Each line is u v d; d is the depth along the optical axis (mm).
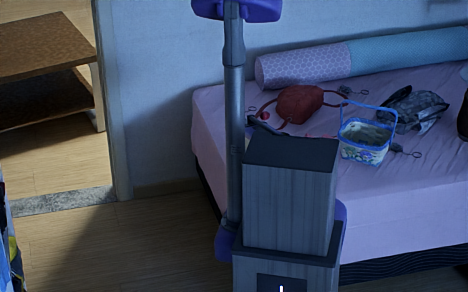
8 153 4385
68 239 3795
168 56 3647
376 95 3594
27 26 4558
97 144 4424
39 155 4359
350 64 3649
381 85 3653
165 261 3648
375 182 3090
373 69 3697
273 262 2230
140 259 3665
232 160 2316
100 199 4024
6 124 4300
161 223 3864
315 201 2111
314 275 2221
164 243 3747
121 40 3557
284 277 2248
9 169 4265
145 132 3836
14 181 4178
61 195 4062
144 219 3892
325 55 3624
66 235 3819
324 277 2217
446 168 3142
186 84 3743
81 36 4437
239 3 2046
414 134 3336
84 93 4530
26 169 4260
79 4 5882
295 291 2267
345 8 3706
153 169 3959
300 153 2118
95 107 4417
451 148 3245
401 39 3701
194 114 3680
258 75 3624
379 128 3190
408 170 3140
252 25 3652
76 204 3999
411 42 3698
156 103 3764
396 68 3744
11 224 2521
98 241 3776
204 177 3747
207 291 3486
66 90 4563
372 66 3681
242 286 2307
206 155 3562
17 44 4387
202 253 3682
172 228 3831
